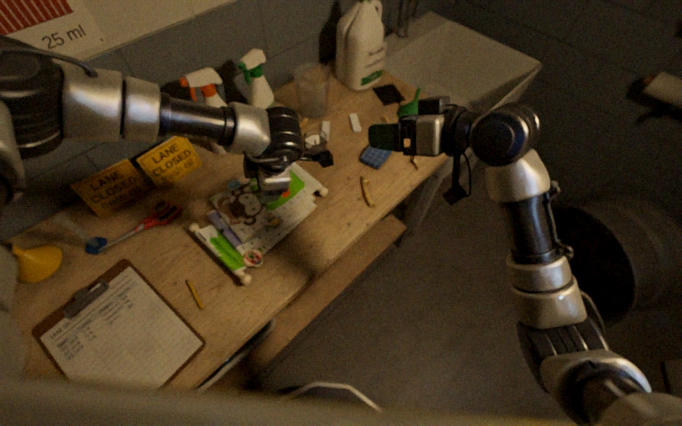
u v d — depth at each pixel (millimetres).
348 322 1614
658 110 1421
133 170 862
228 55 961
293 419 97
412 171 981
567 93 1656
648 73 1390
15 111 289
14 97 281
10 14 590
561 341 415
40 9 614
